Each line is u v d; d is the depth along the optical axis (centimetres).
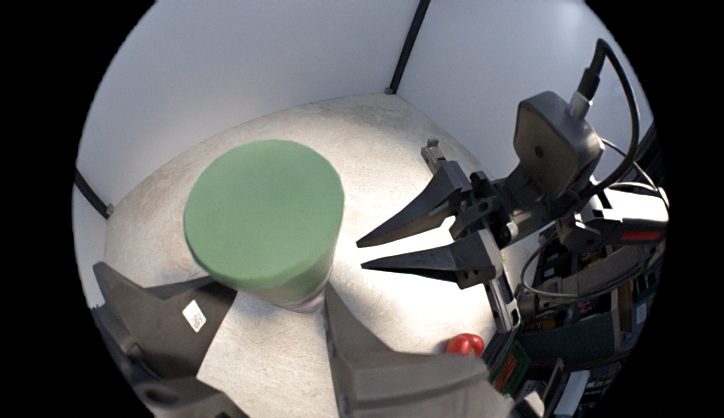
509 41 30.0
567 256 74.5
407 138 58.9
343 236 35.4
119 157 13.6
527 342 59.7
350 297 29.6
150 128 20.3
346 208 38.9
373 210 40.2
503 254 42.7
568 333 36.2
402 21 46.0
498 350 26.9
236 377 16.0
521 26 22.7
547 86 29.4
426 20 45.2
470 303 33.3
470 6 29.7
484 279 9.2
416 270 12.6
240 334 20.8
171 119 25.2
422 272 12.7
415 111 73.6
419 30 50.5
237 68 31.0
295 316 25.5
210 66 24.5
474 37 38.1
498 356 25.1
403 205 42.9
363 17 38.6
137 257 17.0
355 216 38.4
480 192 12.1
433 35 48.3
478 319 31.4
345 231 36.1
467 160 62.3
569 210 9.2
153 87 14.2
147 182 26.2
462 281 12.2
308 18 30.7
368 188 43.2
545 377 42.8
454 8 34.2
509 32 27.6
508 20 24.5
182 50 14.4
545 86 30.0
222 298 6.5
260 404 14.4
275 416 13.8
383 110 66.5
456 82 54.9
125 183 19.0
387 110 67.3
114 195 15.4
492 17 27.7
